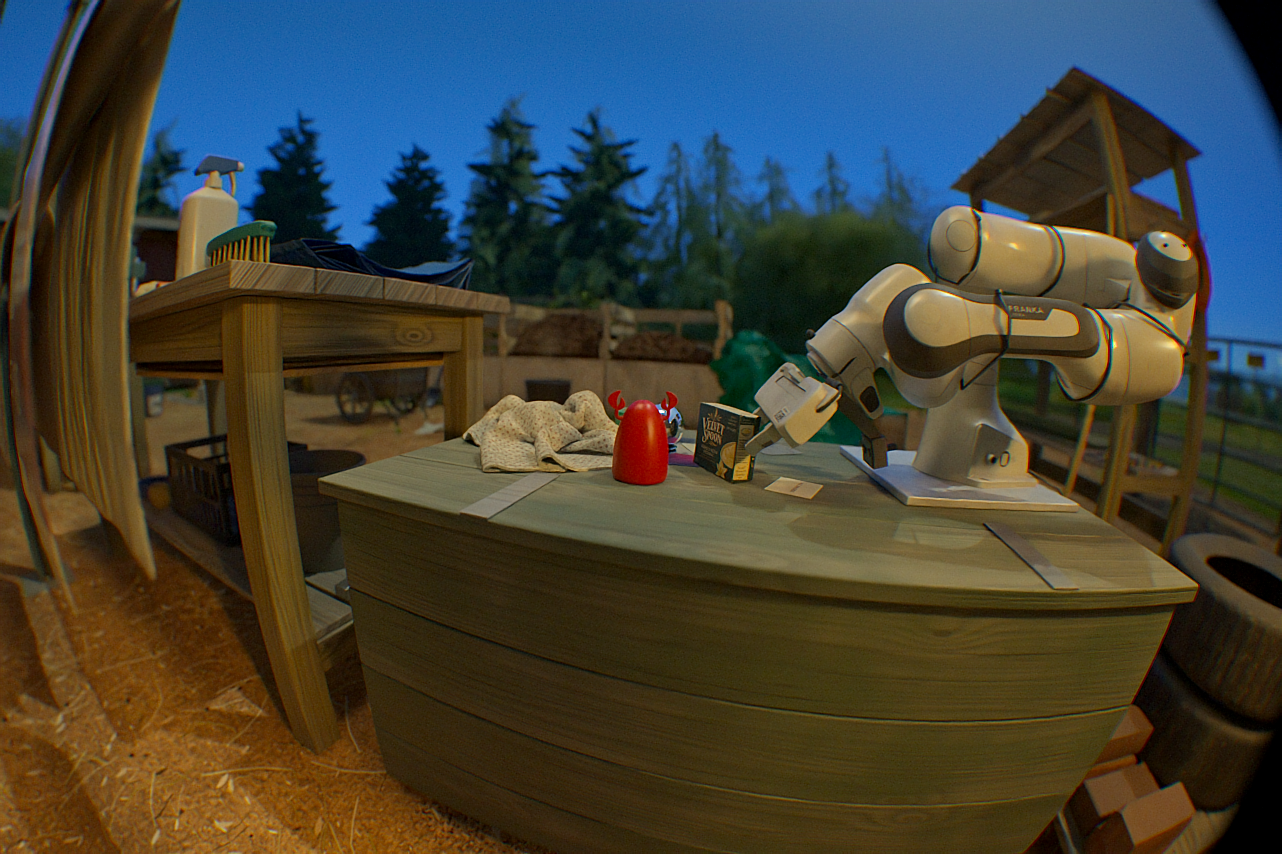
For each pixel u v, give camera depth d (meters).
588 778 0.455
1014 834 0.219
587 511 0.467
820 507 0.468
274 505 0.627
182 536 1.021
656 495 0.525
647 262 18.291
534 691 0.465
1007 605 0.243
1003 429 0.469
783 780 0.355
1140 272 0.218
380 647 0.565
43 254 0.496
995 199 1.476
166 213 15.452
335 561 0.954
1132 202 0.495
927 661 0.288
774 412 0.519
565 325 5.411
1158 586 0.154
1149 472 0.575
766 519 0.439
